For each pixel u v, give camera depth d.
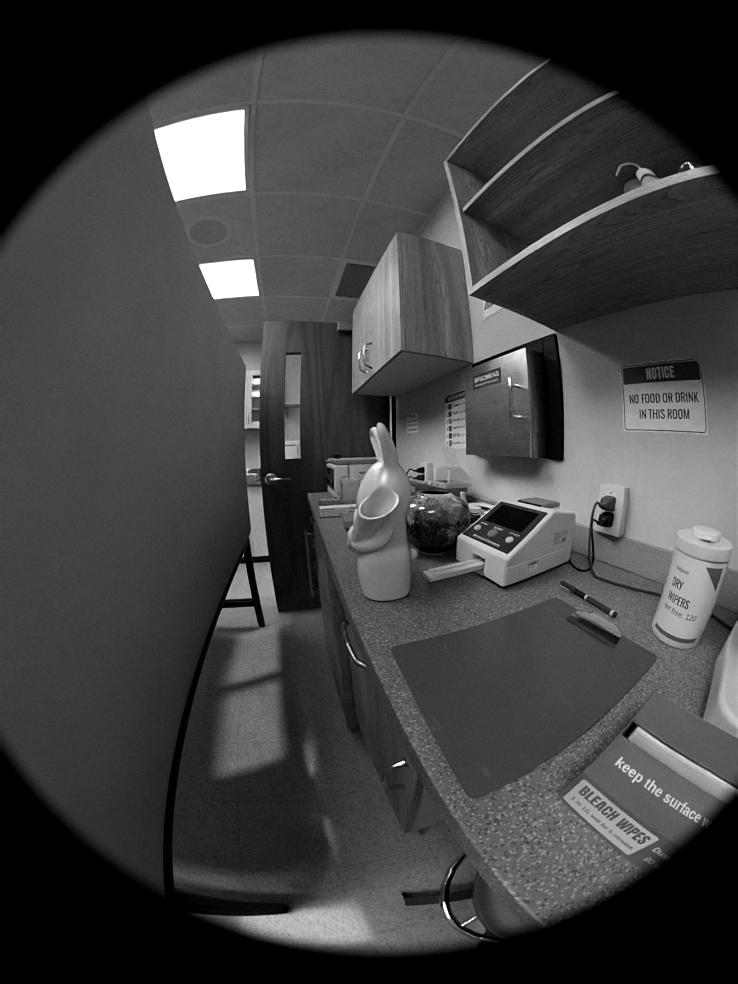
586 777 0.079
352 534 0.463
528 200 0.340
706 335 0.205
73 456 0.181
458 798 0.117
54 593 0.125
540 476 0.745
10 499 0.077
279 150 0.468
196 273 0.458
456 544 0.628
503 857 0.052
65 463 0.166
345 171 0.681
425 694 0.242
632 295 0.312
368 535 0.438
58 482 0.154
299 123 0.330
